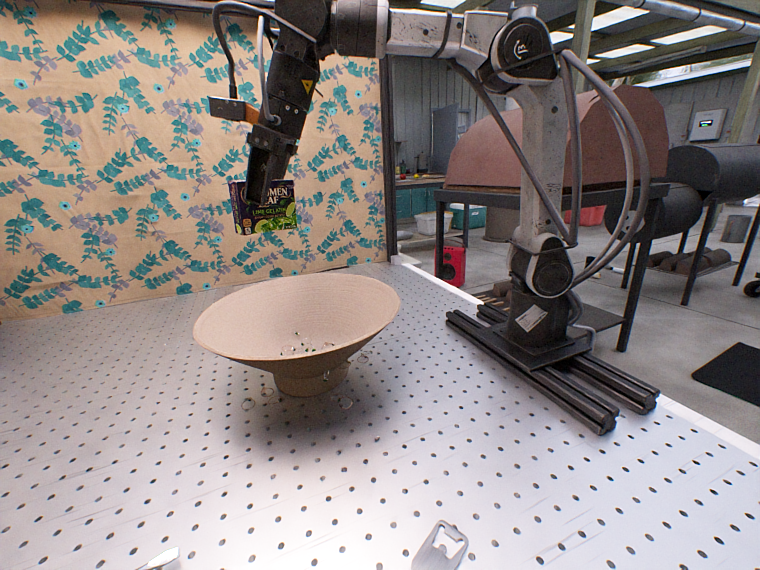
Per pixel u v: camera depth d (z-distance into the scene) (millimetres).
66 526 315
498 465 354
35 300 806
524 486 330
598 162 1252
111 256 845
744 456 349
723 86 6095
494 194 1421
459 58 406
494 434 395
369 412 441
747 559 261
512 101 1655
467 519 302
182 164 847
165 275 899
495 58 362
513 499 318
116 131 772
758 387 1456
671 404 430
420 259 3744
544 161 416
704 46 5069
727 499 307
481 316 679
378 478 347
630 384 423
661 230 1957
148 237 859
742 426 1261
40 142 731
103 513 325
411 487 335
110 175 795
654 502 308
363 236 1101
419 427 411
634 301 1670
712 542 274
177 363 583
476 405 443
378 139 1019
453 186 1761
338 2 359
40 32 684
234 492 340
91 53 718
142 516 320
